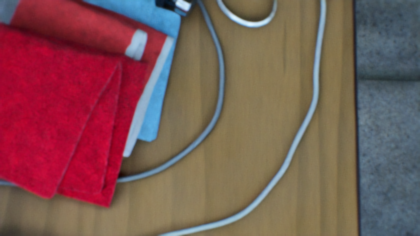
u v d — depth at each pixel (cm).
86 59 94.3
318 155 96.8
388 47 178.3
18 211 94.9
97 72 94.2
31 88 94.0
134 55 97.4
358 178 96.3
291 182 96.0
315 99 98.1
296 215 95.1
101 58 94.5
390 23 179.7
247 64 99.5
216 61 99.6
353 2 101.7
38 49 94.5
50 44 94.7
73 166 94.2
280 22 100.9
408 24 179.7
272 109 98.2
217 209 95.2
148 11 99.7
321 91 98.8
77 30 97.3
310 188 95.9
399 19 179.9
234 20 100.9
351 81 99.1
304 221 94.9
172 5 99.9
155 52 98.3
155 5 101.3
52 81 94.1
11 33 94.8
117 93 94.5
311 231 94.6
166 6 101.2
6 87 94.1
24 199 95.2
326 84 99.0
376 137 173.4
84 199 94.6
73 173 94.2
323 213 95.2
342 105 98.4
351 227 94.8
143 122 97.0
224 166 96.4
